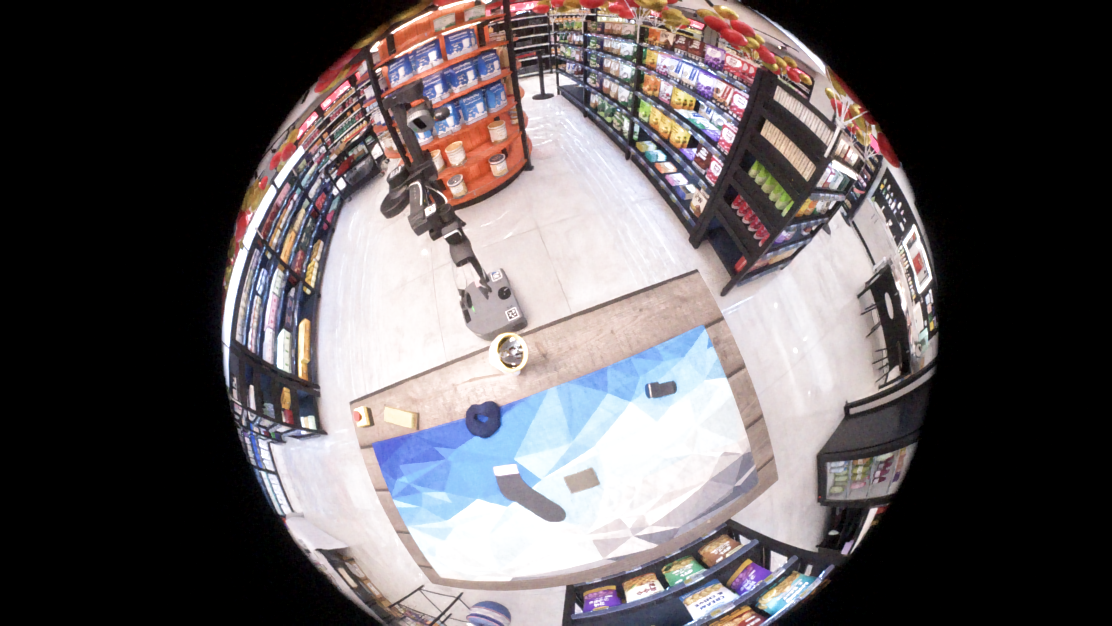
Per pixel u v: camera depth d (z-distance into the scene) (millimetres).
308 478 997
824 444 1222
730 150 962
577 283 1669
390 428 718
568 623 377
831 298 1655
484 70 899
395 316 1613
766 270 1501
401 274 1726
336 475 1135
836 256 1842
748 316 1595
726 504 629
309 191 1437
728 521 795
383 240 1859
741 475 662
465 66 779
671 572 636
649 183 1977
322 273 1805
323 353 1508
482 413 725
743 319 1588
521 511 649
